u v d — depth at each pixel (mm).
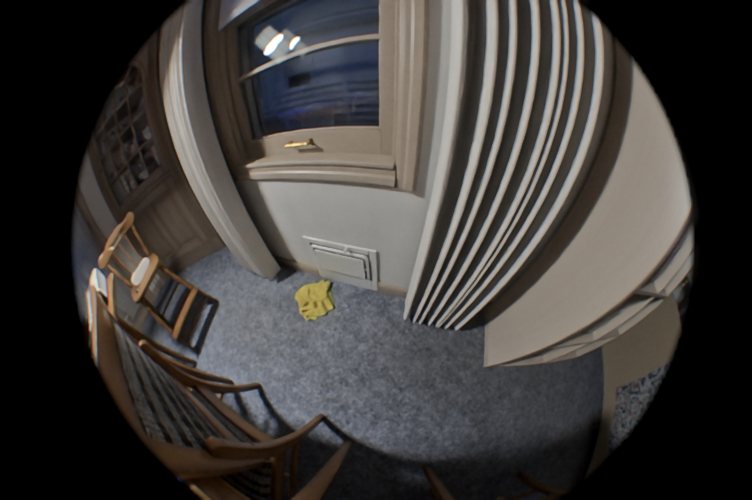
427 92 295
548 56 82
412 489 240
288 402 542
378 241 692
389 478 299
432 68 250
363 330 829
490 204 325
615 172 141
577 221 309
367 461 371
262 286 969
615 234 162
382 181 480
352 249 754
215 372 539
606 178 178
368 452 407
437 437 448
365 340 794
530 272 537
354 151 510
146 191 440
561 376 495
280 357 695
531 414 409
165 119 325
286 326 814
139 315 448
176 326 476
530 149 219
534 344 392
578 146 159
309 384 623
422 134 374
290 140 510
